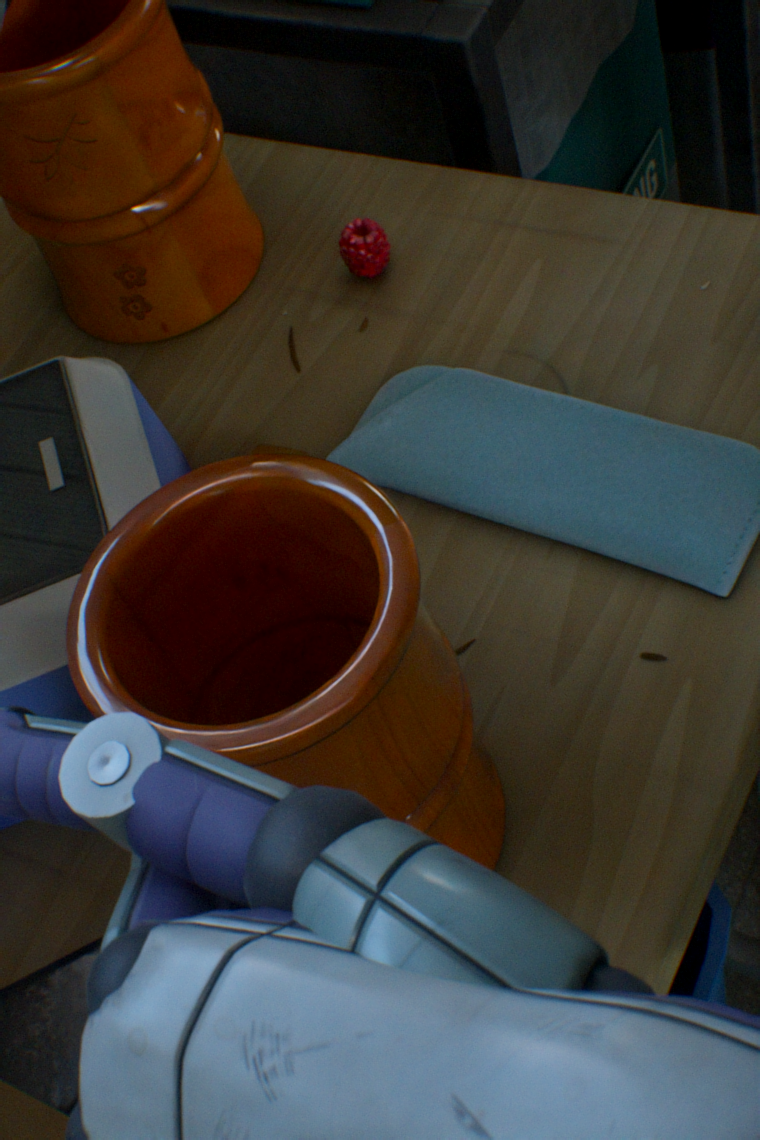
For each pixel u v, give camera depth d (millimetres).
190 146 653
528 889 523
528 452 612
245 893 221
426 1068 181
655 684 555
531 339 660
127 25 603
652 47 1052
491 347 663
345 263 693
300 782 430
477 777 509
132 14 605
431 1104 179
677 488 587
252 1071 190
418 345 673
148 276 684
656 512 582
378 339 681
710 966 963
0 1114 430
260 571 493
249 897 219
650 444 604
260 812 221
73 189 642
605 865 521
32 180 644
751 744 537
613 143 1038
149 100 629
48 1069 498
